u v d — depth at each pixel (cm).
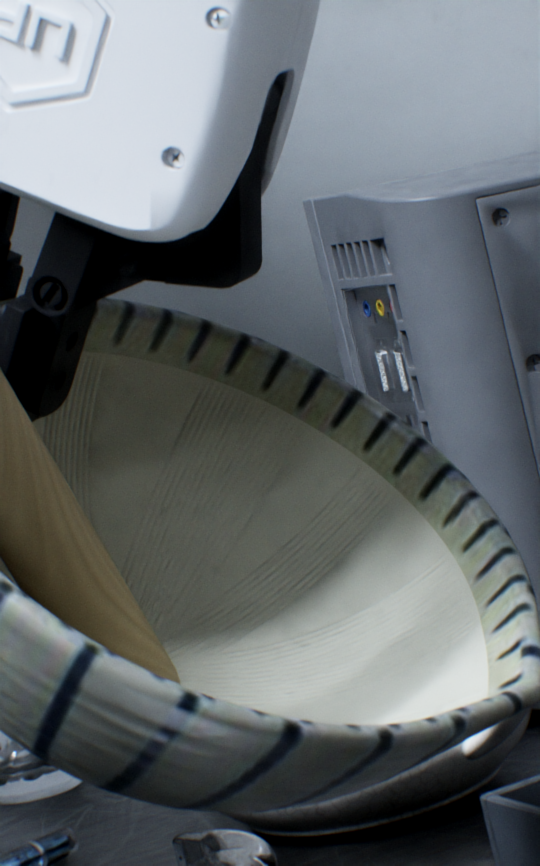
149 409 60.9
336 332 97.5
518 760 86.1
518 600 56.1
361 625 59.5
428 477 59.9
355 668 58.5
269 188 107.4
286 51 51.4
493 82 111.9
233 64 49.7
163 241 51.7
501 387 89.2
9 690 49.3
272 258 107.6
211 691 58.1
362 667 58.5
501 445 89.4
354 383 97.0
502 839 71.8
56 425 59.7
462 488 59.3
